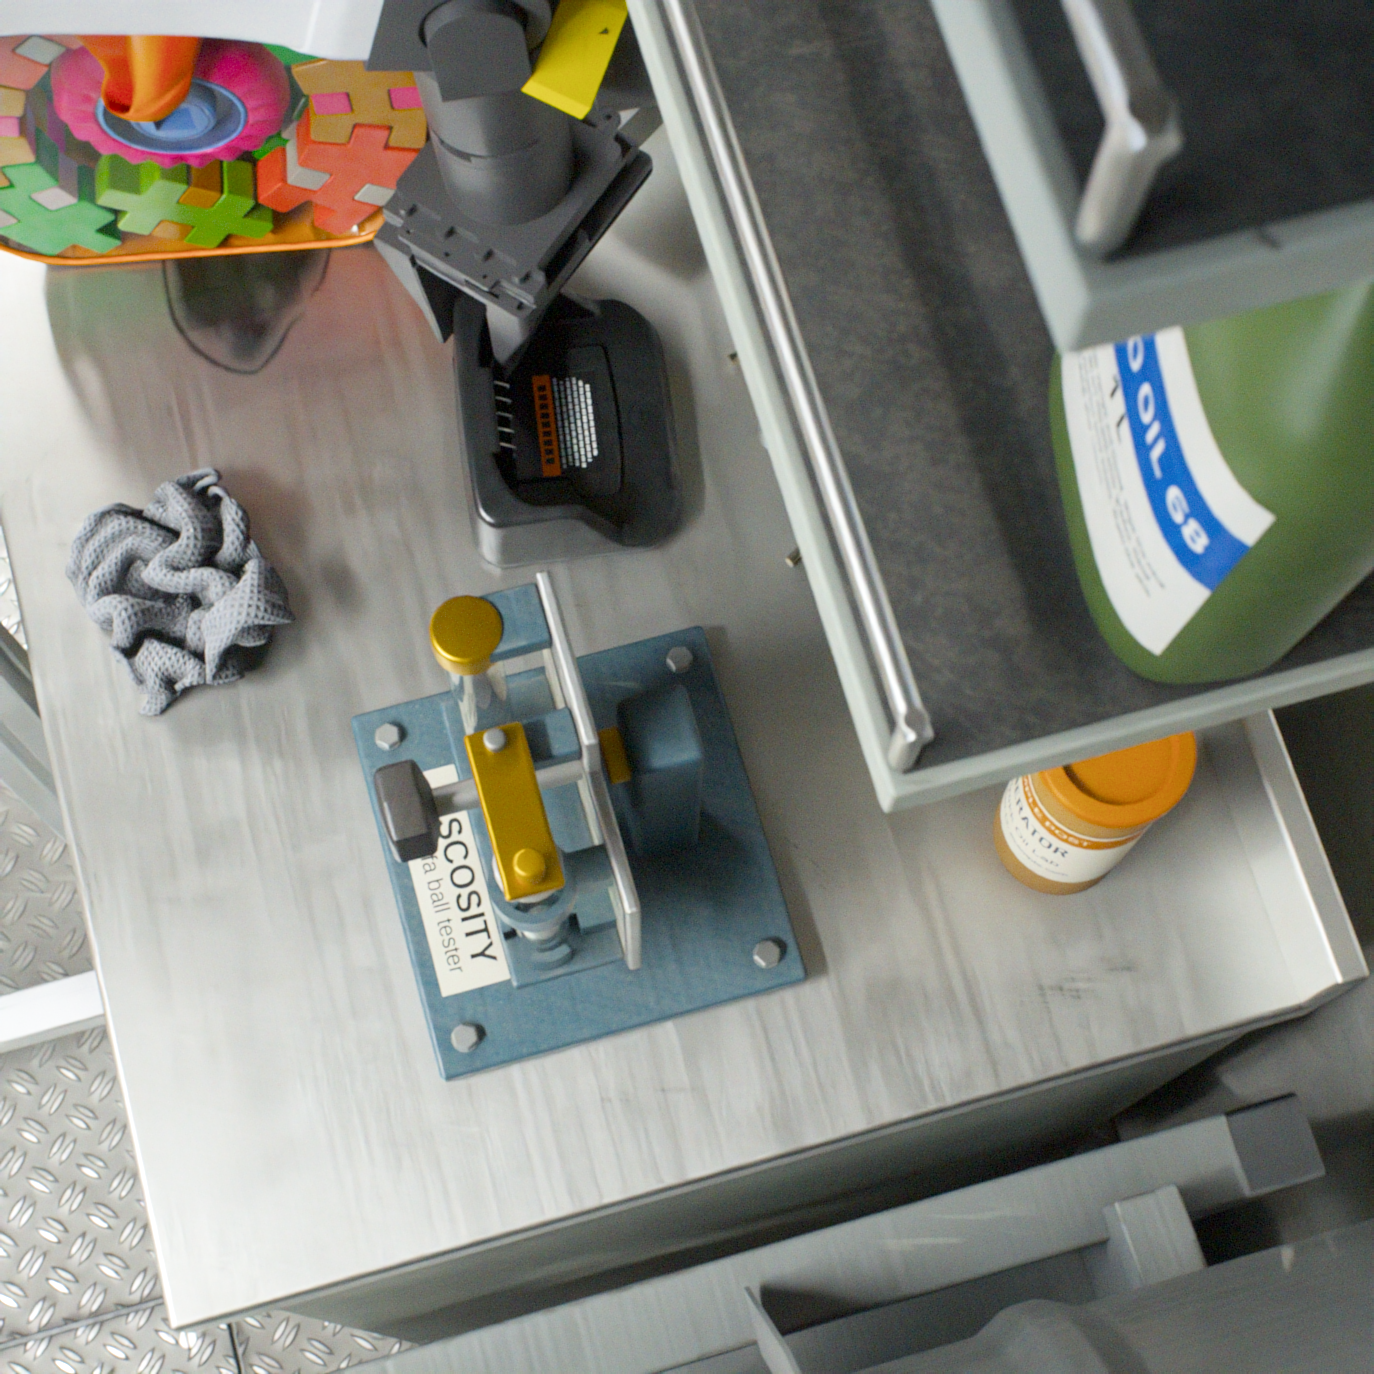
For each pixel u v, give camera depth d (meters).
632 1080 1.001
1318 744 1.208
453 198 0.982
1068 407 0.617
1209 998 1.016
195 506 1.046
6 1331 1.830
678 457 1.079
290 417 1.090
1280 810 0.979
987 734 0.620
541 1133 0.994
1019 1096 1.096
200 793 1.036
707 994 1.000
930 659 0.626
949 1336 1.387
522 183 0.953
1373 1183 1.305
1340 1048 1.300
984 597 0.632
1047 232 0.347
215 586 1.028
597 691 1.040
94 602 1.041
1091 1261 1.099
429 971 1.001
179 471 1.081
